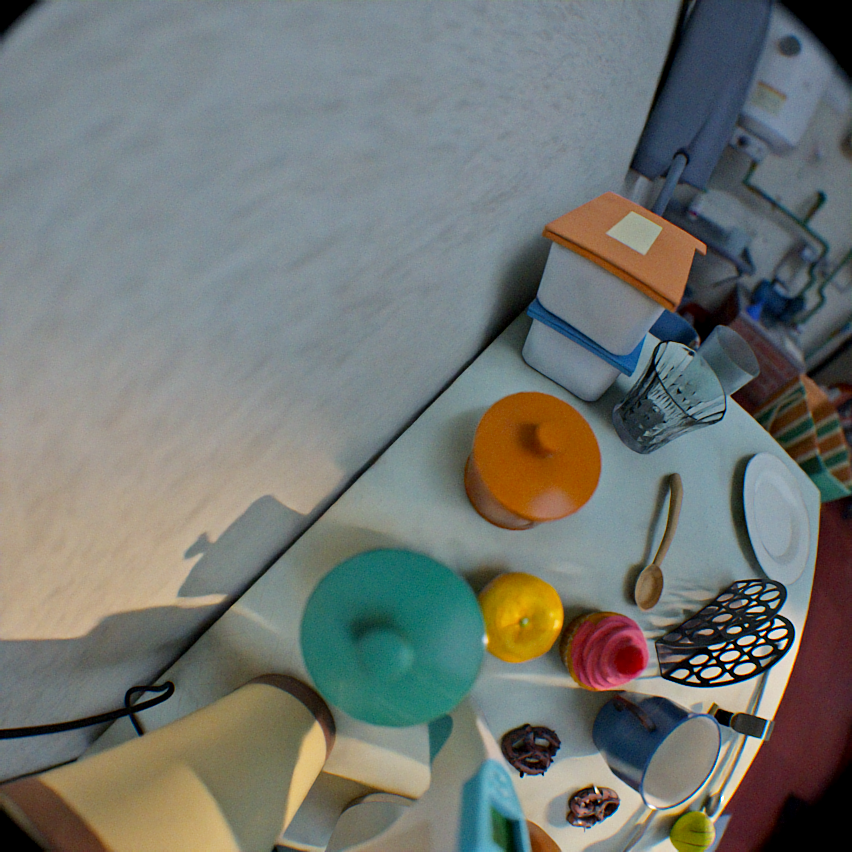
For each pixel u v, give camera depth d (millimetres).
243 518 179
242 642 196
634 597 185
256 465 161
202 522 147
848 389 565
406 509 248
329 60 54
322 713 157
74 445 67
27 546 57
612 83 163
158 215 56
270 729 110
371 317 164
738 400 1088
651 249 169
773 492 205
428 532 238
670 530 196
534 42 85
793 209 515
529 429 194
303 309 123
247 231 81
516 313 385
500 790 69
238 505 167
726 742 95
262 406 139
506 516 200
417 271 168
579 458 183
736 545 193
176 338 84
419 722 101
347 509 251
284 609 211
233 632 199
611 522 227
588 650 149
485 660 186
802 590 143
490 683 176
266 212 81
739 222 803
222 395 115
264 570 253
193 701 164
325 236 106
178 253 68
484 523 238
